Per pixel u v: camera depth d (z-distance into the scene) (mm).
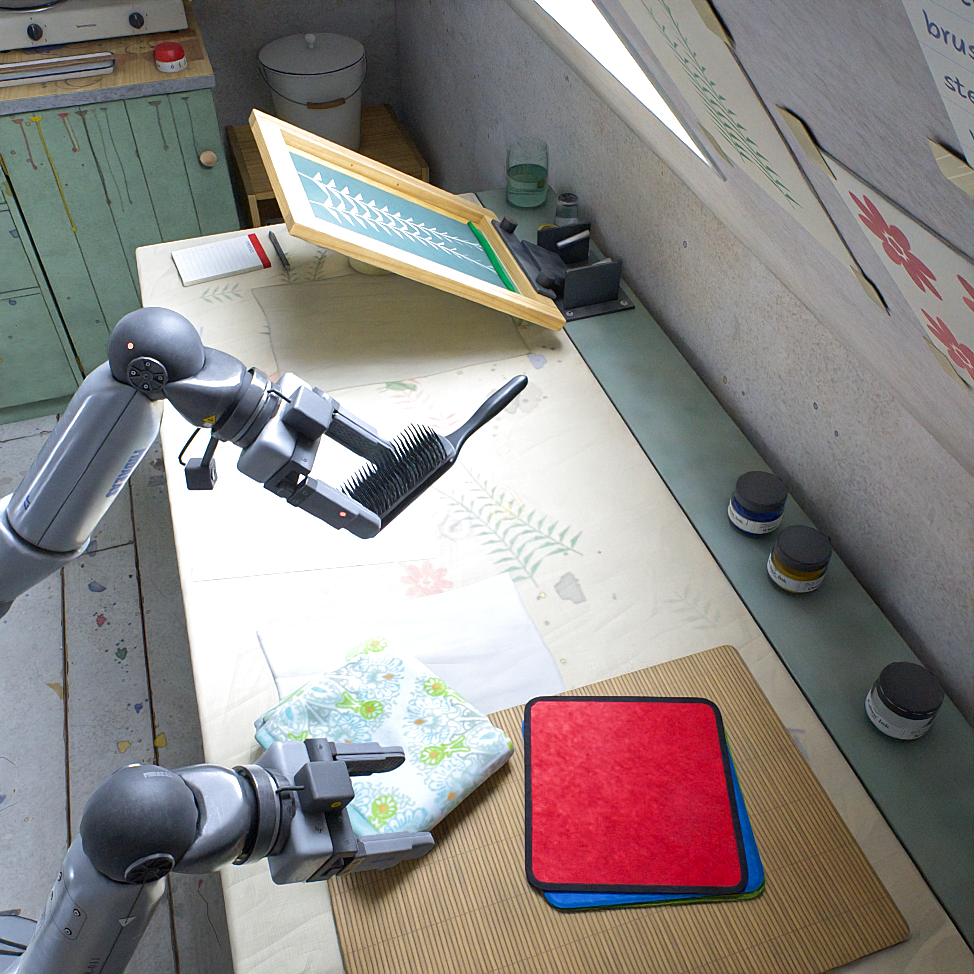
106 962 681
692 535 1197
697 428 1345
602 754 972
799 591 1120
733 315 1334
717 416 1363
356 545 1185
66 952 669
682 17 491
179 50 2145
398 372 1427
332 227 1215
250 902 879
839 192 478
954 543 1005
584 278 1505
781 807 938
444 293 1574
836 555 1179
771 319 1244
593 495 1247
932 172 330
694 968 834
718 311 1372
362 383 1408
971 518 972
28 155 2165
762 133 540
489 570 1158
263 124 1366
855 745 996
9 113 2078
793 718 1014
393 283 1594
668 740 983
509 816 932
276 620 1105
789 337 1213
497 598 1126
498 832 921
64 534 844
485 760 936
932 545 1040
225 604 1122
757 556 1178
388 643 1032
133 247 2392
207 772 686
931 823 936
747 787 953
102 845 615
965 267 377
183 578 1151
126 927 661
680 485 1265
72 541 856
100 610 2215
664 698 1018
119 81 2126
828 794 953
